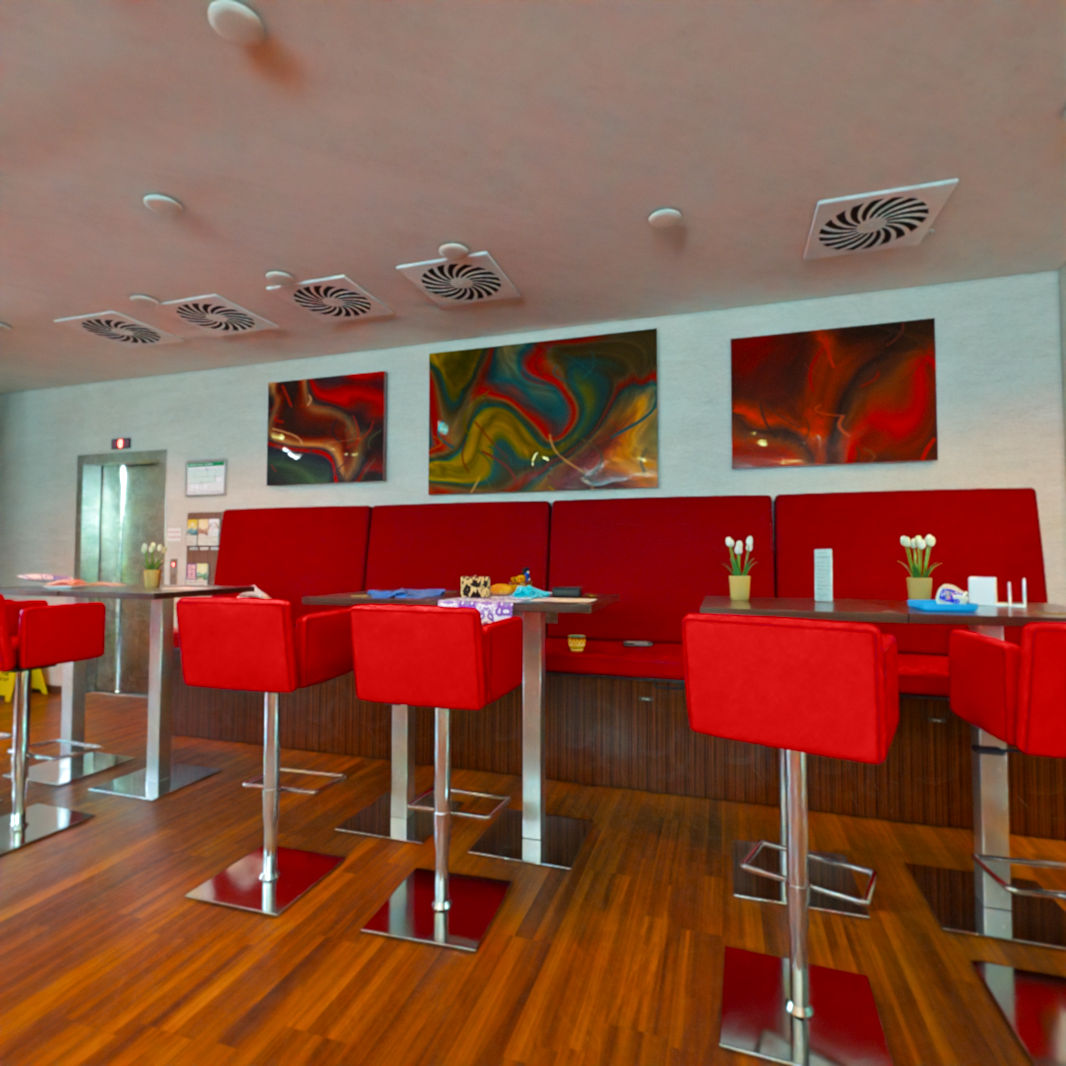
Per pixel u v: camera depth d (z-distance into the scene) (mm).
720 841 2563
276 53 1800
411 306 3638
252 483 4711
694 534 3556
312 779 3263
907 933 1942
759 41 1756
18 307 3659
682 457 3719
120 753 3684
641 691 3128
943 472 3292
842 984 1693
